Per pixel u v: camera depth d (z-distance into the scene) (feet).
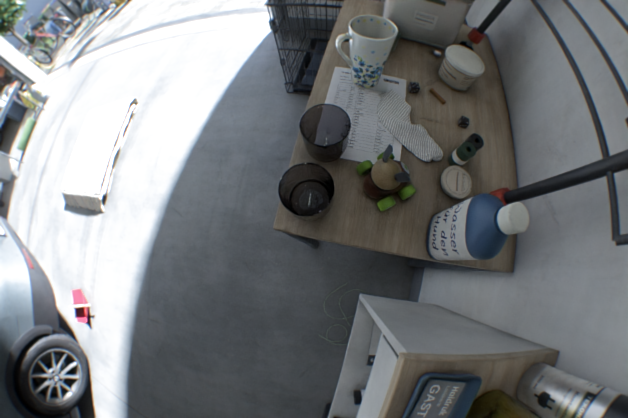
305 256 3.437
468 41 1.512
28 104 4.563
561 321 0.722
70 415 1.745
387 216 1.340
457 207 0.996
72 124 4.361
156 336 3.179
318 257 3.430
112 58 4.871
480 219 0.782
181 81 4.261
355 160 1.411
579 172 0.585
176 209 3.638
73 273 3.412
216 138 3.885
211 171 3.755
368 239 1.317
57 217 3.723
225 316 3.269
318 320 3.242
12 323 1.163
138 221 3.617
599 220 0.619
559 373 0.487
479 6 1.780
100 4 5.730
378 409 0.808
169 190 3.715
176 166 3.806
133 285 3.371
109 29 5.570
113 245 3.533
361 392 1.992
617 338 0.345
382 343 1.108
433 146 1.402
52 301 2.349
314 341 3.176
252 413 2.899
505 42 1.424
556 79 0.890
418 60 1.588
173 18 5.013
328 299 3.302
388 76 1.546
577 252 0.741
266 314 3.272
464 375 0.635
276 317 3.261
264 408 2.925
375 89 1.520
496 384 0.651
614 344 0.348
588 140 0.697
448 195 1.345
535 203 1.155
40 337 1.794
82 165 3.640
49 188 3.936
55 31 4.736
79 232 3.613
